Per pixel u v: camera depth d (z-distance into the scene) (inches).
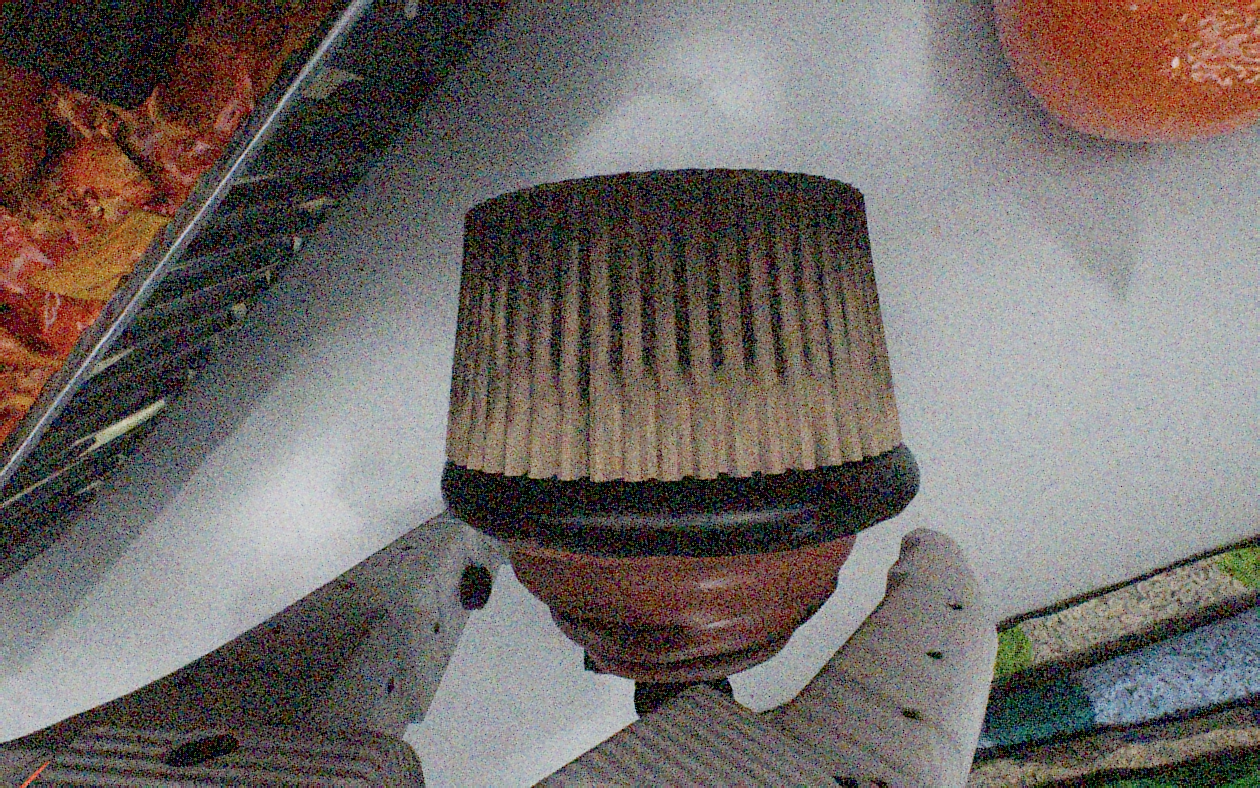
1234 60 3.08
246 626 6.07
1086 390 4.72
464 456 3.17
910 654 2.77
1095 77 3.39
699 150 4.59
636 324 2.66
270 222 4.15
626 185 2.68
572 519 2.62
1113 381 4.68
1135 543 4.97
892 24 4.26
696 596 2.89
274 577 5.89
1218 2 2.96
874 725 2.40
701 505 2.55
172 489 5.77
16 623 6.36
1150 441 4.76
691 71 4.46
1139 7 3.09
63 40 2.16
